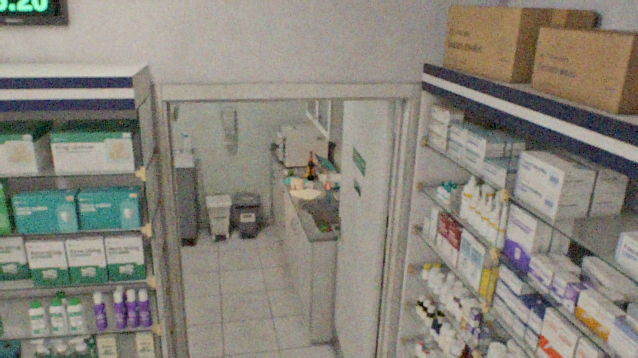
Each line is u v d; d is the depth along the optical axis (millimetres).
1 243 1623
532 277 1394
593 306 1168
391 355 2452
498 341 2096
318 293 3592
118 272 1680
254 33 1812
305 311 3787
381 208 2318
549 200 1311
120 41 1726
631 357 1052
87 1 1662
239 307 4148
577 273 1322
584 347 1201
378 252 2397
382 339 2491
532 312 1402
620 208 1335
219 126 5238
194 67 1809
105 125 1609
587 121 1100
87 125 1604
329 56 1899
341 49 1899
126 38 1727
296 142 4783
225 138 5289
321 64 1903
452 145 1832
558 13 1432
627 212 1400
